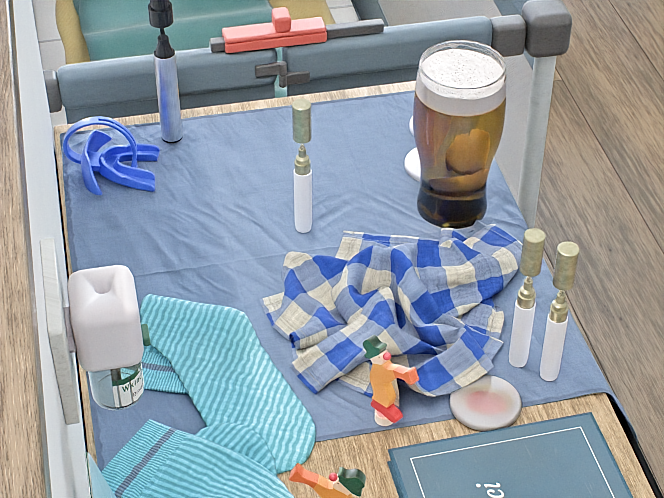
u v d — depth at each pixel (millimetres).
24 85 916
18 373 598
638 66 2786
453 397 1099
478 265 1177
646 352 2194
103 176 1313
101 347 810
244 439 1061
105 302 802
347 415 1093
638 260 2355
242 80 1492
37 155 966
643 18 2919
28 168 817
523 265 1057
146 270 1216
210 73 1477
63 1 2532
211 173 1318
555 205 2462
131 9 2485
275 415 1085
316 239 1248
